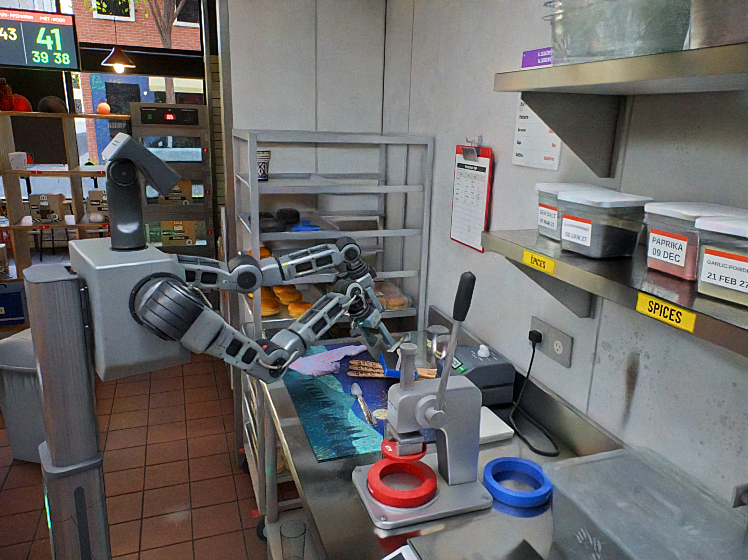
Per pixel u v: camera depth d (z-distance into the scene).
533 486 1.288
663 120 1.141
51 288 1.171
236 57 2.340
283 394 1.672
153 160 1.194
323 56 2.452
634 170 1.218
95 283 1.149
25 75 6.679
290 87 2.440
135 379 3.739
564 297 1.328
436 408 1.137
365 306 1.617
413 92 2.267
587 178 1.354
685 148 1.097
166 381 3.724
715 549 1.067
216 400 3.495
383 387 1.727
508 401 1.642
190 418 3.282
